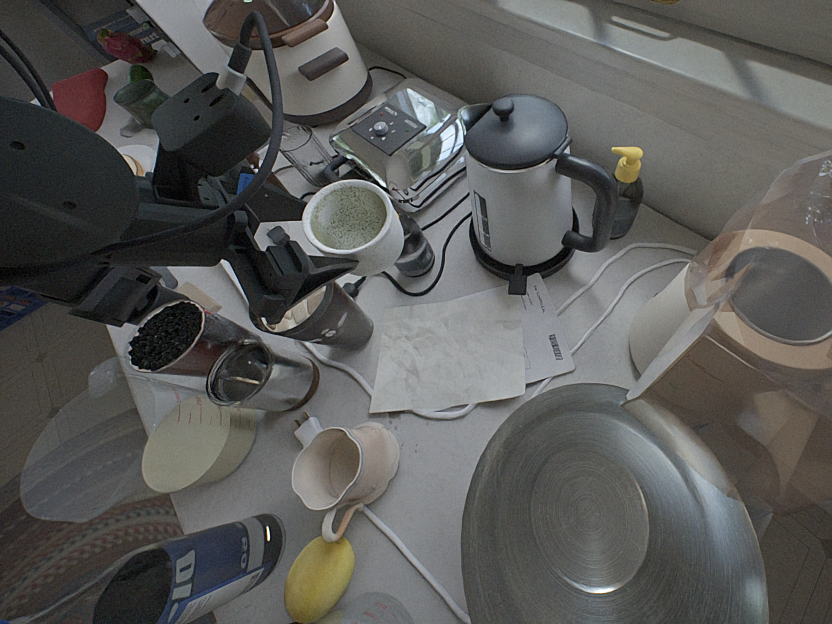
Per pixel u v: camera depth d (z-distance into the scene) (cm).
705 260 28.1
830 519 88.7
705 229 53.0
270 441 42.7
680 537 31.9
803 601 81.7
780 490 32.5
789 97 31.9
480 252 51.8
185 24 75.3
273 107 16.4
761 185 41.8
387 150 52.9
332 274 29.0
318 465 35.7
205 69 81.9
